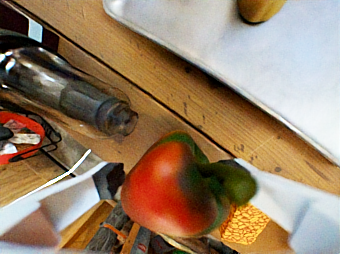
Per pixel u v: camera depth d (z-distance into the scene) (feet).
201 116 0.293
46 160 4.527
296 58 0.194
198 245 3.593
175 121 0.316
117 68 0.303
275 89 0.221
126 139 0.381
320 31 0.171
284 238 0.366
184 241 3.472
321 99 0.205
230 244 0.445
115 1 0.224
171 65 0.268
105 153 0.432
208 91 0.268
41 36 0.275
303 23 0.174
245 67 0.222
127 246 2.509
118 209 3.198
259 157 0.291
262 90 0.228
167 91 0.292
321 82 0.196
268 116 0.253
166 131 0.333
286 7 0.173
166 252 4.052
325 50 0.178
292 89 0.213
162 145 0.175
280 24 0.184
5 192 3.008
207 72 0.222
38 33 0.266
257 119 0.261
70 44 0.311
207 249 3.646
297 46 0.188
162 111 0.315
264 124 0.261
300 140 0.251
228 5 0.193
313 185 0.278
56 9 0.283
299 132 0.205
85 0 0.259
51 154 4.755
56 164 4.676
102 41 0.286
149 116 0.330
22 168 3.757
